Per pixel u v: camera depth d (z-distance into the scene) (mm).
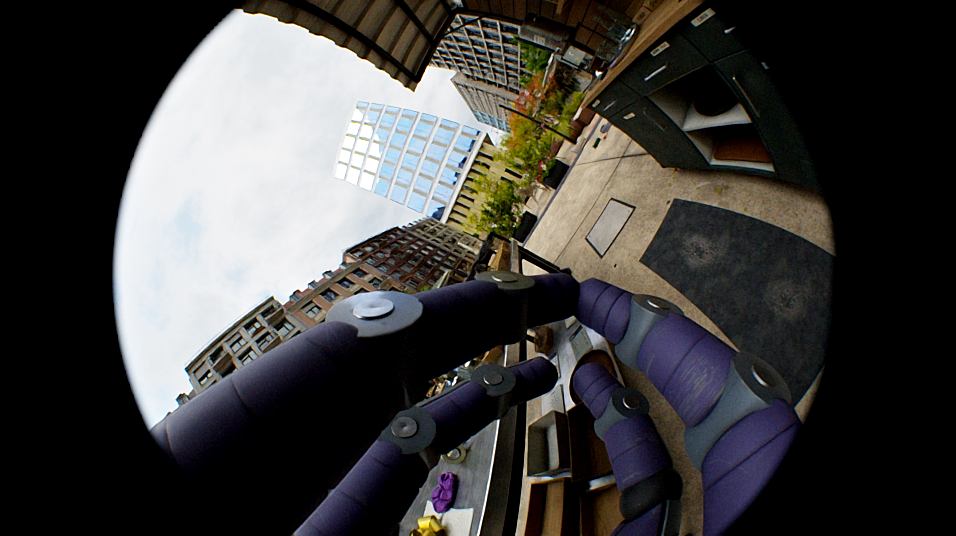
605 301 59
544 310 63
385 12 388
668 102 444
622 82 492
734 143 279
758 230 270
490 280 62
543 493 569
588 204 2523
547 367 85
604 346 903
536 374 82
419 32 712
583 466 509
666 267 904
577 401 850
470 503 193
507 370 83
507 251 1279
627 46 276
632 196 1511
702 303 572
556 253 3002
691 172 770
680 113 445
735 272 405
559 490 518
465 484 249
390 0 309
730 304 403
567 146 5916
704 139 448
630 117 724
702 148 479
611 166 2146
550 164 4558
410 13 477
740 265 379
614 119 863
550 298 64
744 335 285
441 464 409
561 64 7760
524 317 61
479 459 277
